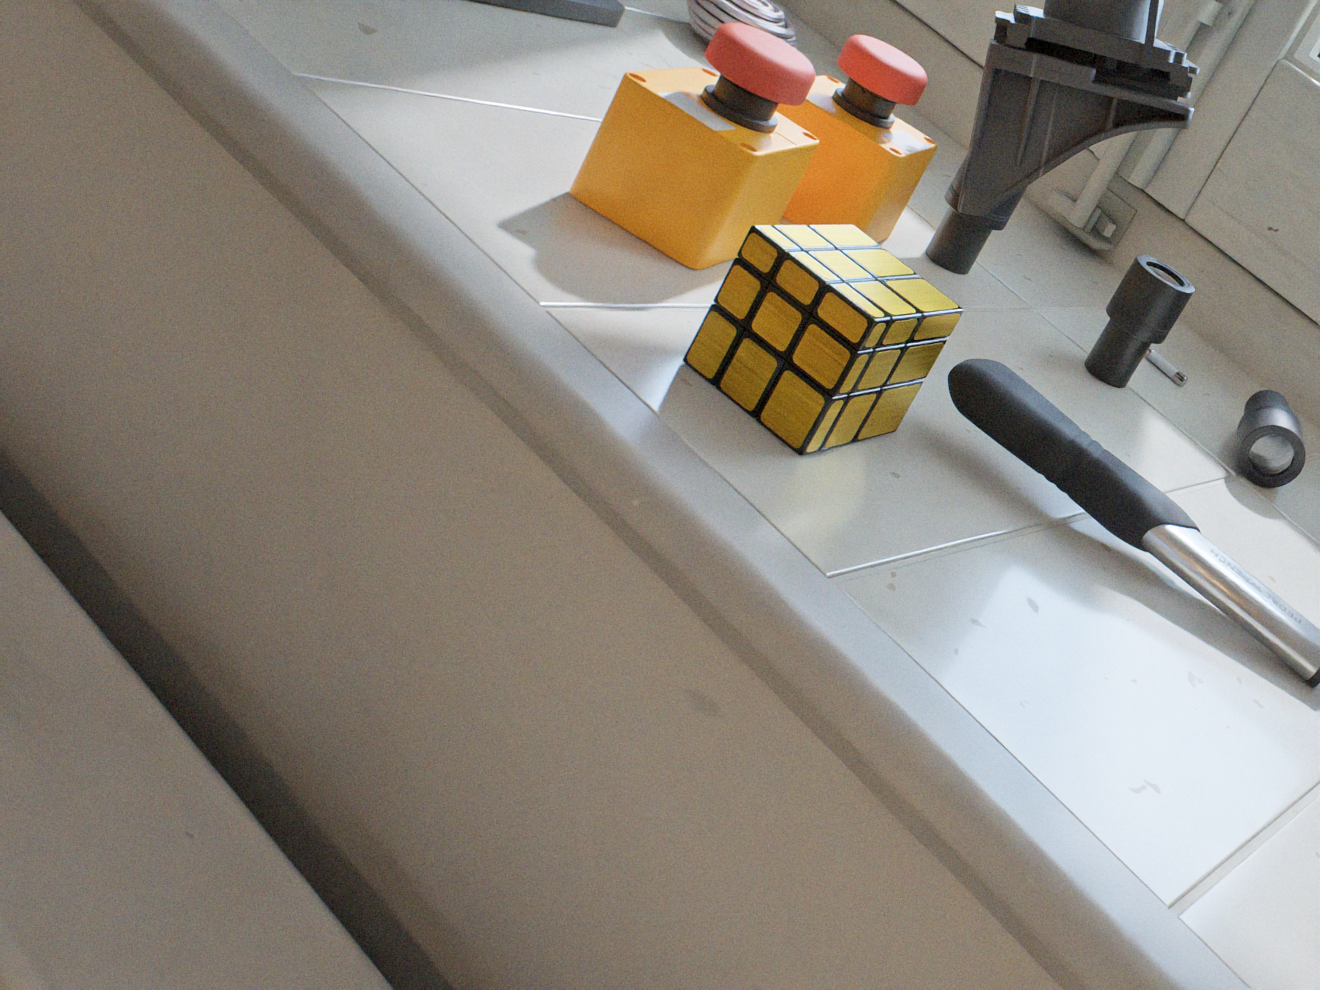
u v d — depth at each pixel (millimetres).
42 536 586
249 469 536
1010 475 560
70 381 576
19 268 586
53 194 576
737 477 452
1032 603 487
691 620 454
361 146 503
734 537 425
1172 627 528
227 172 535
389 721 511
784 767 441
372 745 514
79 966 425
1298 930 414
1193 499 644
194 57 502
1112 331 702
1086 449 547
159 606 559
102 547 571
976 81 931
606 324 489
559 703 478
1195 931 388
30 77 578
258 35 530
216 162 537
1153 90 703
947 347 635
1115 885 386
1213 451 710
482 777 493
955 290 701
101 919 439
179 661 555
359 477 513
